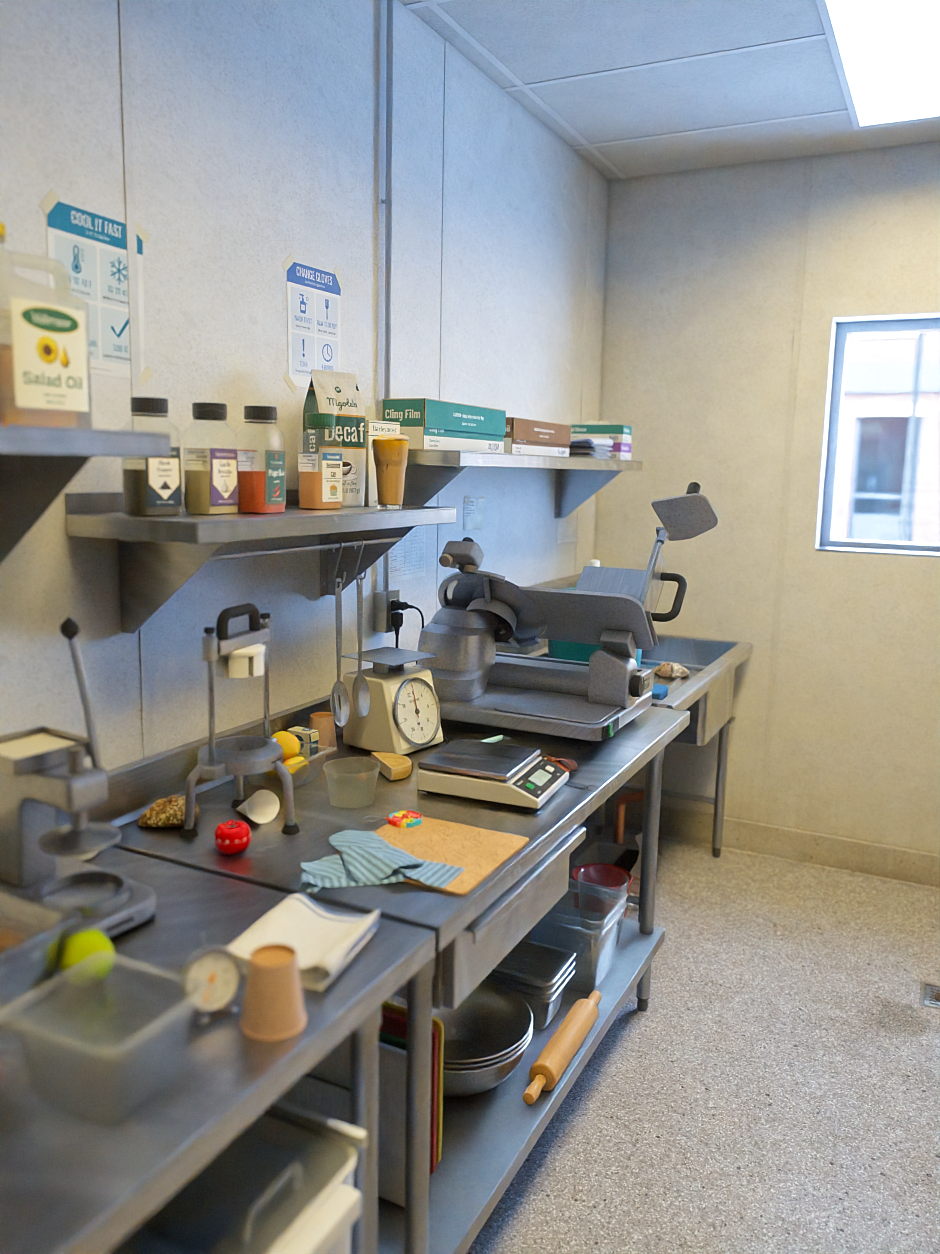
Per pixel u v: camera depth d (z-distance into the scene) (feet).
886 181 11.722
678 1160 7.430
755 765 13.347
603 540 13.909
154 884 5.152
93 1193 2.969
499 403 10.735
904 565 12.181
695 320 12.939
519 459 8.897
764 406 12.687
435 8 8.373
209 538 5.280
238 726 7.072
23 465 4.898
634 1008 9.525
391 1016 6.025
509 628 8.823
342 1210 4.029
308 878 5.170
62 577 5.650
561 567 12.885
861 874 12.851
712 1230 6.749
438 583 9.803
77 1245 2.796
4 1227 2.830
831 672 12.740
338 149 7.679
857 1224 6.831
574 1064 7.255
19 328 4.497
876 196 11.791
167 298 6.193
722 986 9.969
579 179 12.264
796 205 12.204
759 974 10.225
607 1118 7.895
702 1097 8.187
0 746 4.766
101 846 4.510
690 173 12.725
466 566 8.128
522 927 5.959
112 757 6.114
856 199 11.893
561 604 8.286
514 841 5.817
